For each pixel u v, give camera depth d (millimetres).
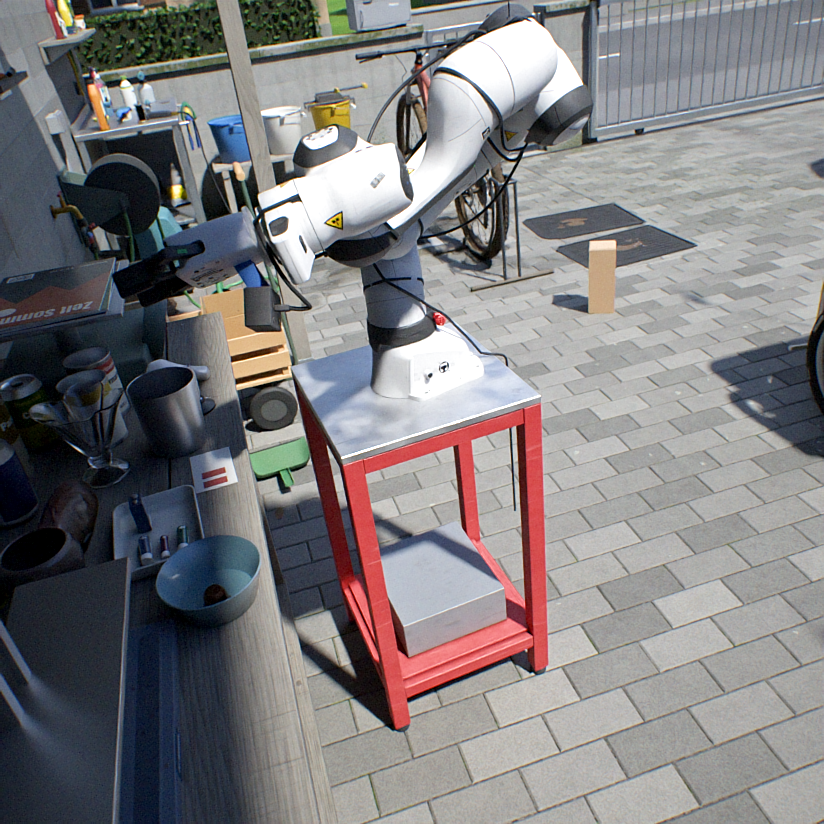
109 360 1220
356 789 1552
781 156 5123
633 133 6191
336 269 4244
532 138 1148
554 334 3226
